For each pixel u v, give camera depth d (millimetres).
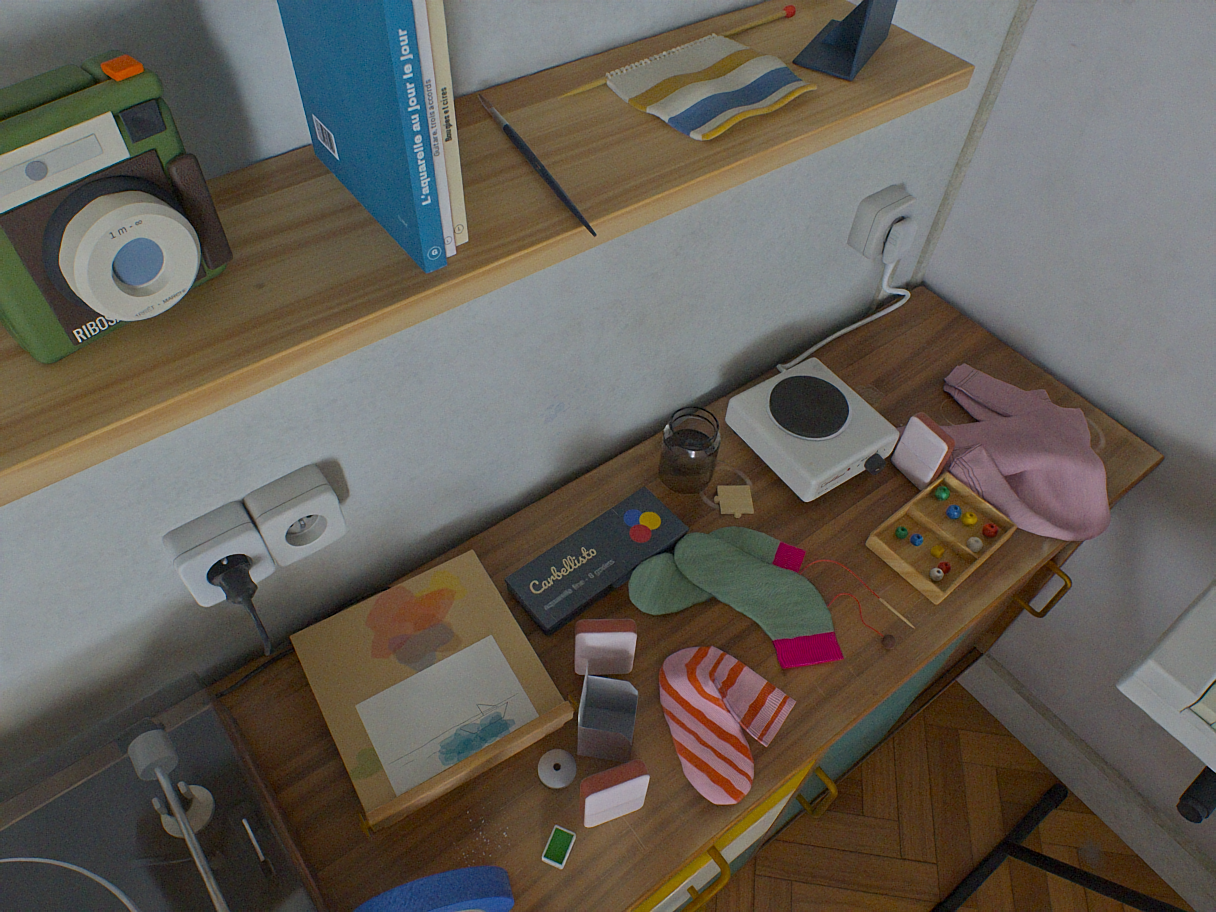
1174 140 936
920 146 1063
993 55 1027
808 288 1127
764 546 975
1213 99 887
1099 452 1095
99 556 684
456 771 773
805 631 908
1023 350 1226
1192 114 910
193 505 711
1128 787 1436
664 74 626
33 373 423
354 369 723
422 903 619
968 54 991
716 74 635
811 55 662
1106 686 1387
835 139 619
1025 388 1163
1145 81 933
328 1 416
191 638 821
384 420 788
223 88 507
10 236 372
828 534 998
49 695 752
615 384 991
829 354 1191
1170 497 1140
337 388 725
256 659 873
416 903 619
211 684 854
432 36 404
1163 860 1437
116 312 406
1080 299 1117
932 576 952
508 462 960
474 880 642
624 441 1093
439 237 471
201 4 469
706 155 572
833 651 895
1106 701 1402
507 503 1017
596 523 967
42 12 426
